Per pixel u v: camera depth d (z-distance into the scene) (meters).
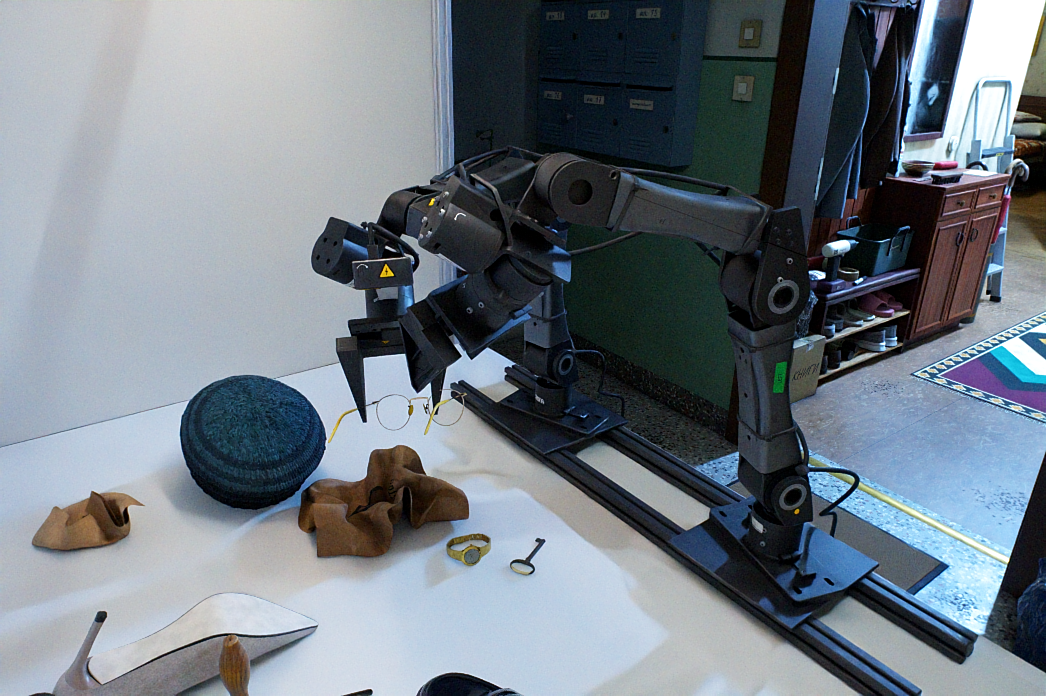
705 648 0.830
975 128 3.898
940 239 3.429
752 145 2.435
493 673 0.794
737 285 0.764
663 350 3.001
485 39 3.593
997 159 4.183
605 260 3.187
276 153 1.336
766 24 2.298
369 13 1.357
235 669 0.629
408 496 1.020
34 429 1.239
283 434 1.041
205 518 1.043
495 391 1.433
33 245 1.154
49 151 1.127
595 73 2.817
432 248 0.644
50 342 1.211
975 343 3.735
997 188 3.610
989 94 3.984
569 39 2.901
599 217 0.666
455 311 0.717
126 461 1.180
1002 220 3.823
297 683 0.778
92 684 0.698
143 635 0.838
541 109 3.144
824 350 3.370
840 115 2.971
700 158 2.630
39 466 1.163
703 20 2.473
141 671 0.723
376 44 1.383
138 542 0.991
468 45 3.730
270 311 1.425
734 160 2.508
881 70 3.124
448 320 0.707
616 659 0.814
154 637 0.751
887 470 2.613
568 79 2.932
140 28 1.148
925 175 3.588
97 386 1.277
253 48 1.256
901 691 0.742
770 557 0.899
